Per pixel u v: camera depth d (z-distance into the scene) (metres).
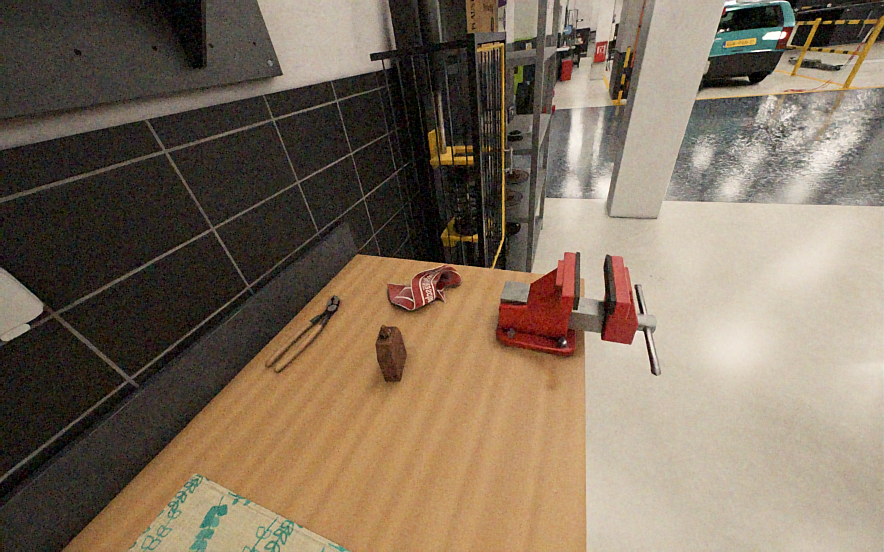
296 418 0.577
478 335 0.688
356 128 0.998
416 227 1.494
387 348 0.570
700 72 2.070
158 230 0.535
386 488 0.466
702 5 1.897
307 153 0.822
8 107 0.366
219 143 0.613
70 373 0.453
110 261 0.481
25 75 0.375
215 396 0.640
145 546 0.442
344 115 0.939
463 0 1.774
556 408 0.533
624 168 2.552
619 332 0.572
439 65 1.108
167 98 0.533
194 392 0.599
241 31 0.608
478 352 0.650
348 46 0.935
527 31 7.890
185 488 0.499
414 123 1.232
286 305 0.785
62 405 0.449
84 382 0.468
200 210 0.593
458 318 0.738
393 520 0.433
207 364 0.617
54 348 0.436
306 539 0.426
